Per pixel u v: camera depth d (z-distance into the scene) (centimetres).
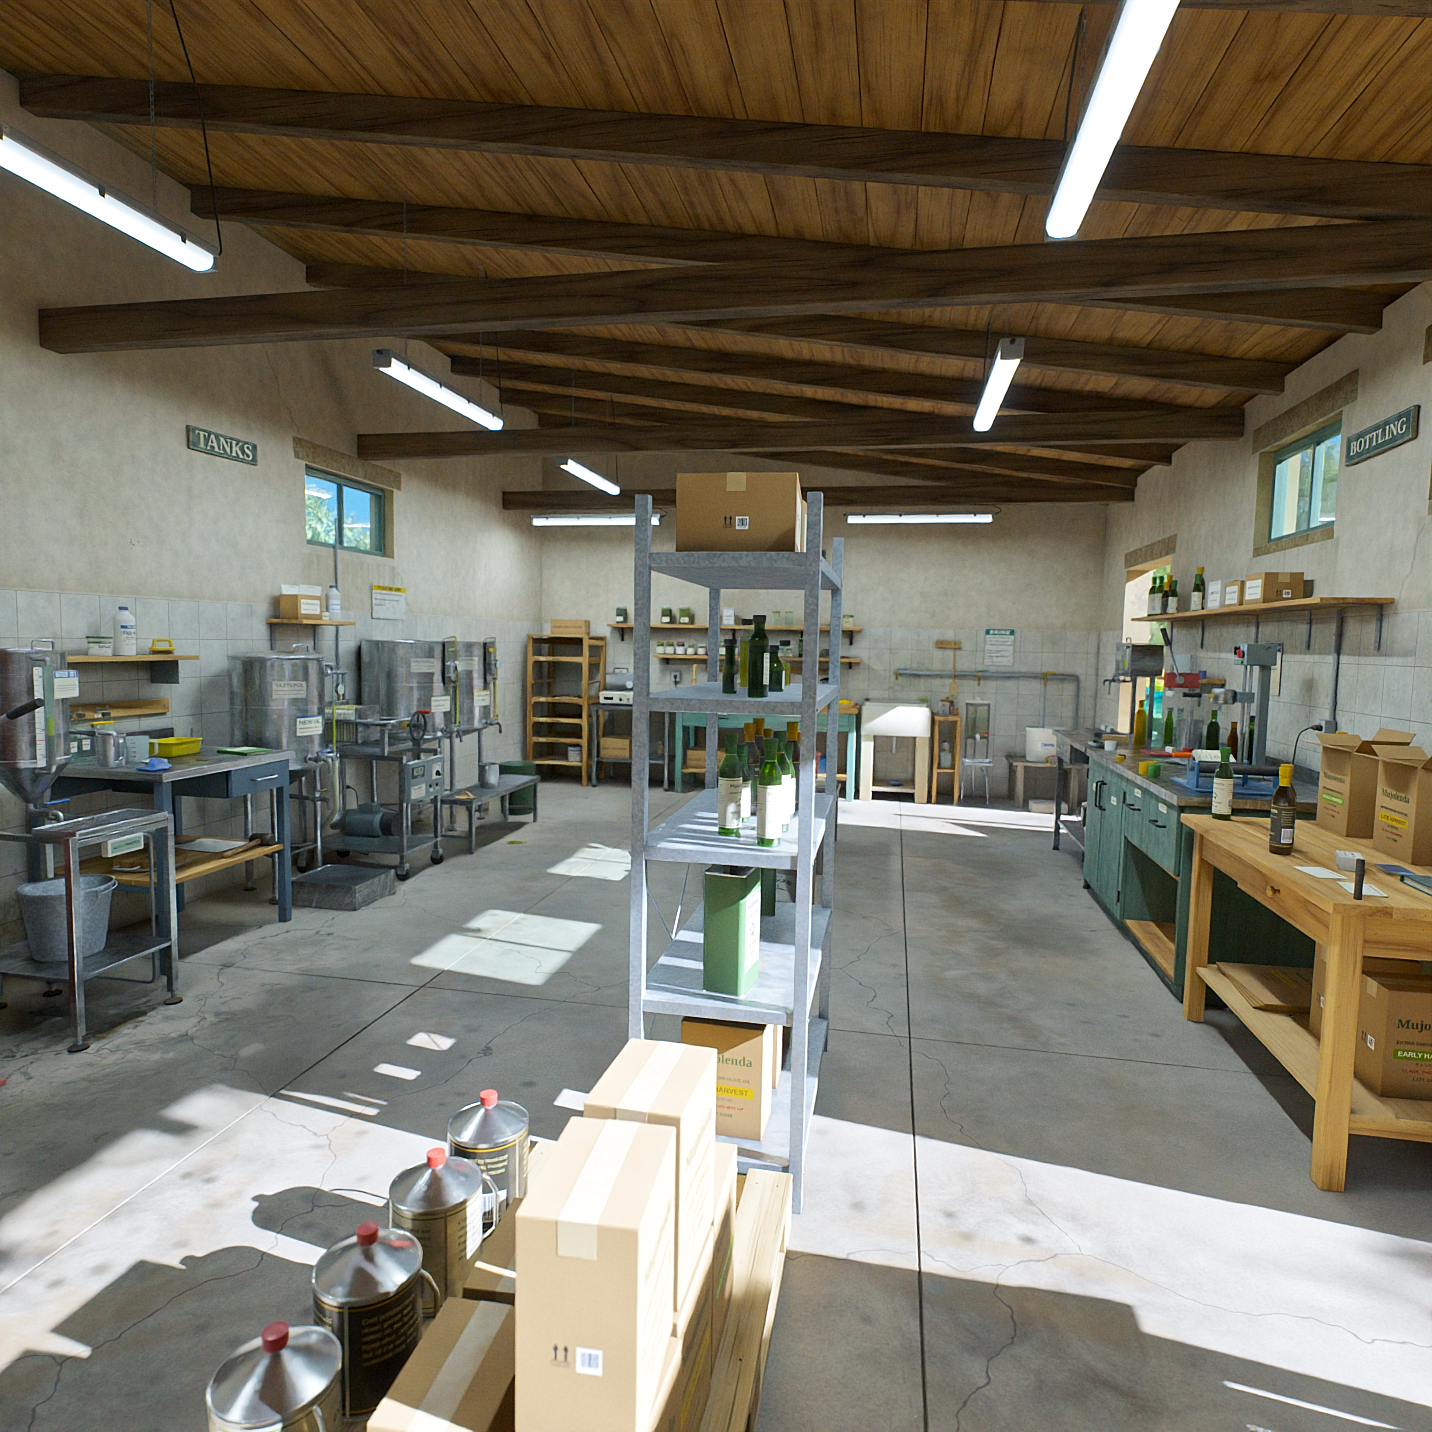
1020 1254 211.2
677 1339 127.2
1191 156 283.6
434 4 276.5
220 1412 123.9
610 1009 346.6
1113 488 722.8
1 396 364.1
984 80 267.6
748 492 219.4
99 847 416.6
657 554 219.0
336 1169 239.5
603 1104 132.9
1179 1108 280.0
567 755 929.6
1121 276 293.9
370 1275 148.9
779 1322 188.7
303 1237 212.3
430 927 439.9
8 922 374.5
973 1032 332.3
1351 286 355.1
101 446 410.5
